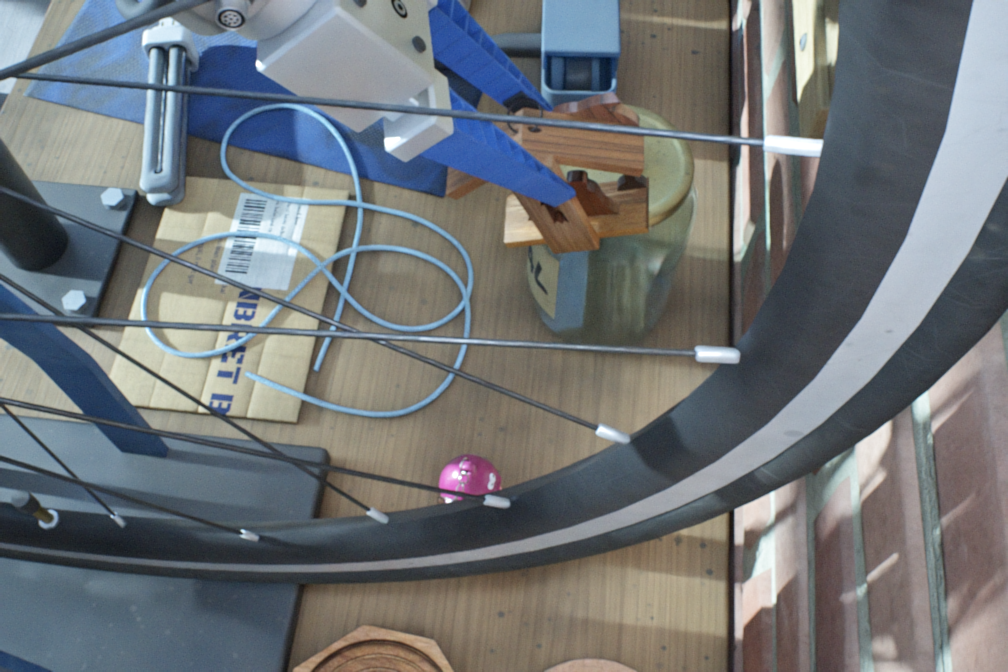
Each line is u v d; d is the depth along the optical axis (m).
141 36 0.759
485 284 0.653
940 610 0.282
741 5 0.755
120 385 0.614
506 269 0.658
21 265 0.644
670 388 0.615
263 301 0.642
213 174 0.698
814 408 0.240
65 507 0.564
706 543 0.568
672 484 0.300
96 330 0.638
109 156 0.706
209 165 0.701
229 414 0.604
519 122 0.186
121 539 0.472
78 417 0.277
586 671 0.530
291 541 0.442
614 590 0.556
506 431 0.602
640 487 0.309
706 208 0.681
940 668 0.277
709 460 0.280
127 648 0.526
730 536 0.585
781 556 0.465
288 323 0.634
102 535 0.473
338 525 0.431
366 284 0.653
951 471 0.280
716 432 0.265
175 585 0.542
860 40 0.143
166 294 0.645
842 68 0.152
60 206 0.676
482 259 0.662
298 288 0.642
